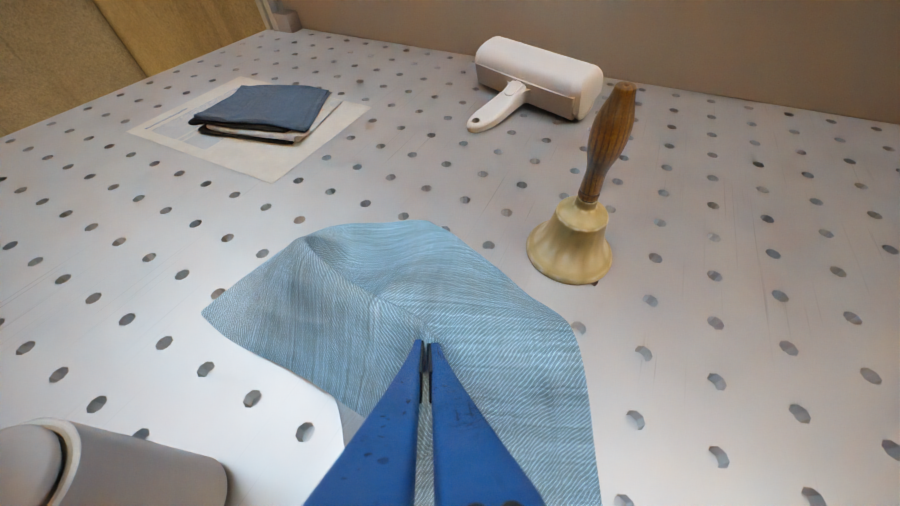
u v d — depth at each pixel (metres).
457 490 0.063
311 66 0.630
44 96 1.233
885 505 0.194
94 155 0.449
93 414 0.235
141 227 0.357
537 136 0.456
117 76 1.394
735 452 0.212
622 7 0.498
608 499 0.198
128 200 0.386
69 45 1.248
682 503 0.196
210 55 0.677
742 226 0.340
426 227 0.327
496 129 0.470
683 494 0.199
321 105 0.512
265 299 0.259
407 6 0.636
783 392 0.235
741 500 0.197
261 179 0.406
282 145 0.454
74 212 0.375
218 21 1.066
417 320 0.185
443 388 0.112
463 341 0.205
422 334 0.180
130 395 0.243
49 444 0.122
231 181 0.406
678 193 0.374
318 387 0.244
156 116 0.515
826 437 0.217
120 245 0.340
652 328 0.269
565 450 0.198
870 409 0.227
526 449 0.203
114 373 0.254
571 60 0.453
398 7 0.644
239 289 0.299
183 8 1.092
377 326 0.195
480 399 0.206
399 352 0.189
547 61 0.463
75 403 0.240
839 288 0.290
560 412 0.194
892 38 0.407
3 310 0.293
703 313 0.277
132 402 0.240
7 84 1.150
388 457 0.073
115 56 1.369
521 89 0.479
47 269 0.322
